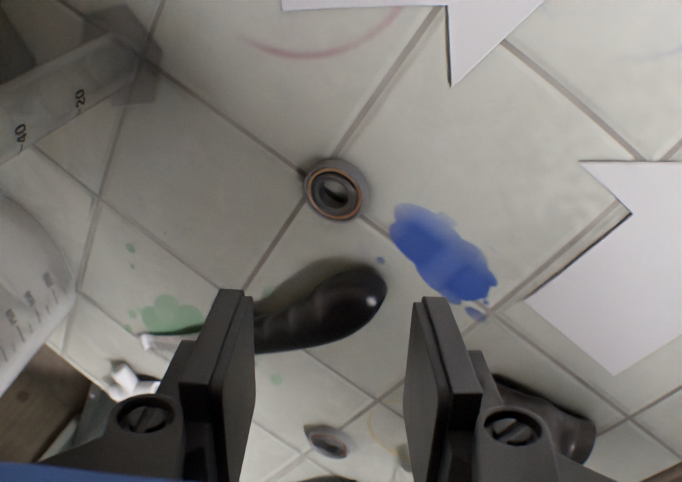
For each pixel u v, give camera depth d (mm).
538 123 217
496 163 233
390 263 284
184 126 281
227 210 303
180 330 380
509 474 74
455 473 87
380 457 385
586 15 186
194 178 298
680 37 177
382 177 257
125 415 86
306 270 307
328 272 302
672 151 201
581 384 284
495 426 85
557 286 254
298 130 259
